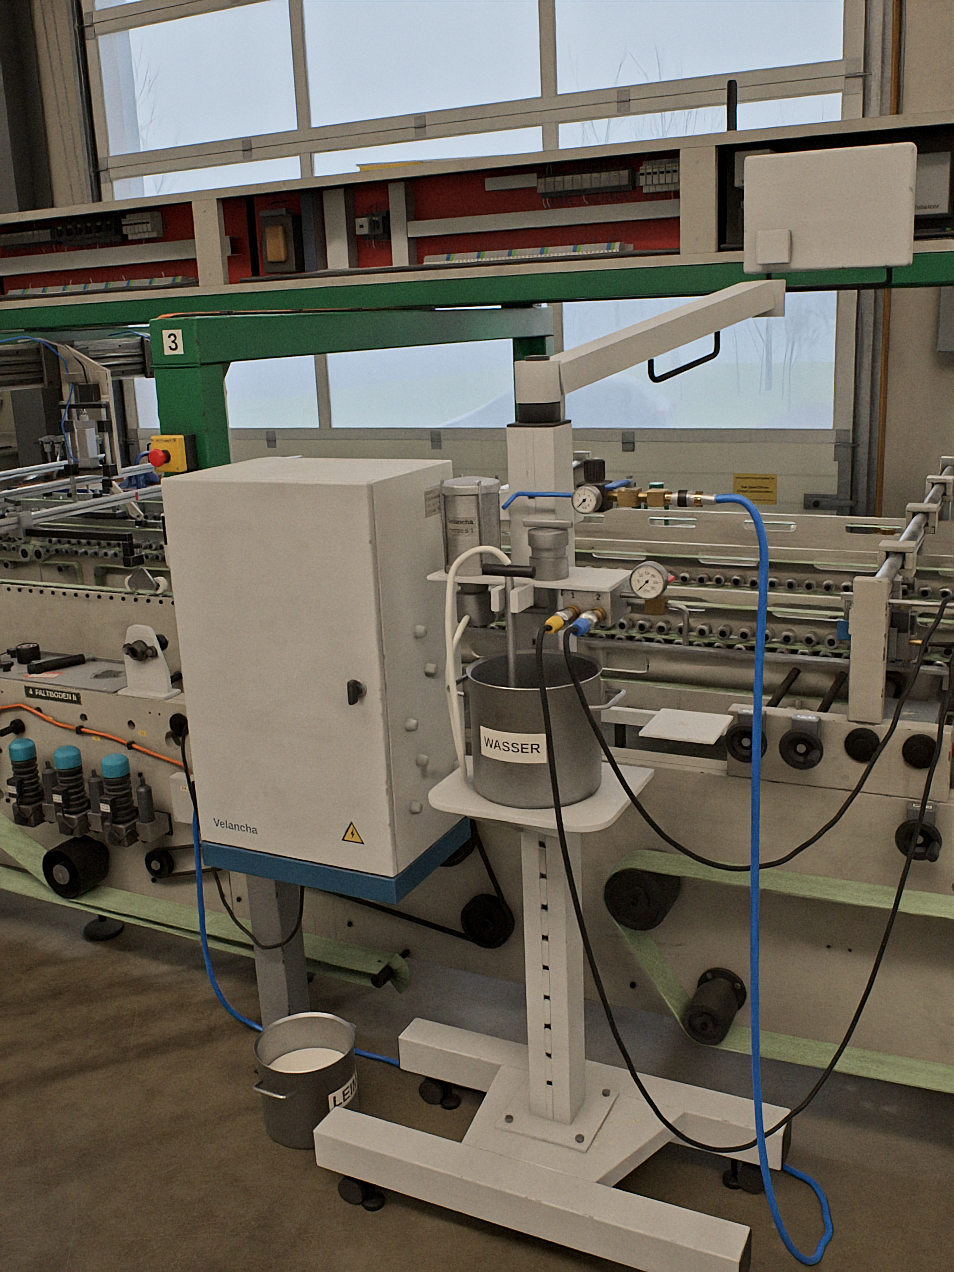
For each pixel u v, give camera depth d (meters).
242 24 5.800
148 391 6.650
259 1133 2.386
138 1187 2.243
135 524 3.902
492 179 3.271
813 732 2.098
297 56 5.700
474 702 1.740
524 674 1.868
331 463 2.062
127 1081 2.570
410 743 1.976
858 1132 2.307
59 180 6.777
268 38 5.757
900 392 5.057
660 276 2.965
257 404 6.341
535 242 3.327
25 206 6.784
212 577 1.964
